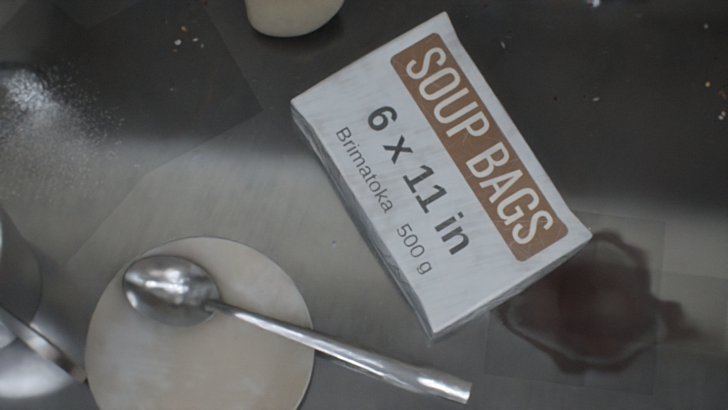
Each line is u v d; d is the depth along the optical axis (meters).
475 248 0.837
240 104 0.887
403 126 0.853
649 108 0.891
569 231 0.840
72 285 0.859
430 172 0.847
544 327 0.857
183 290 0.853
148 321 0.850
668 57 0.899
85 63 0.891
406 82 0.859
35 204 0.870
